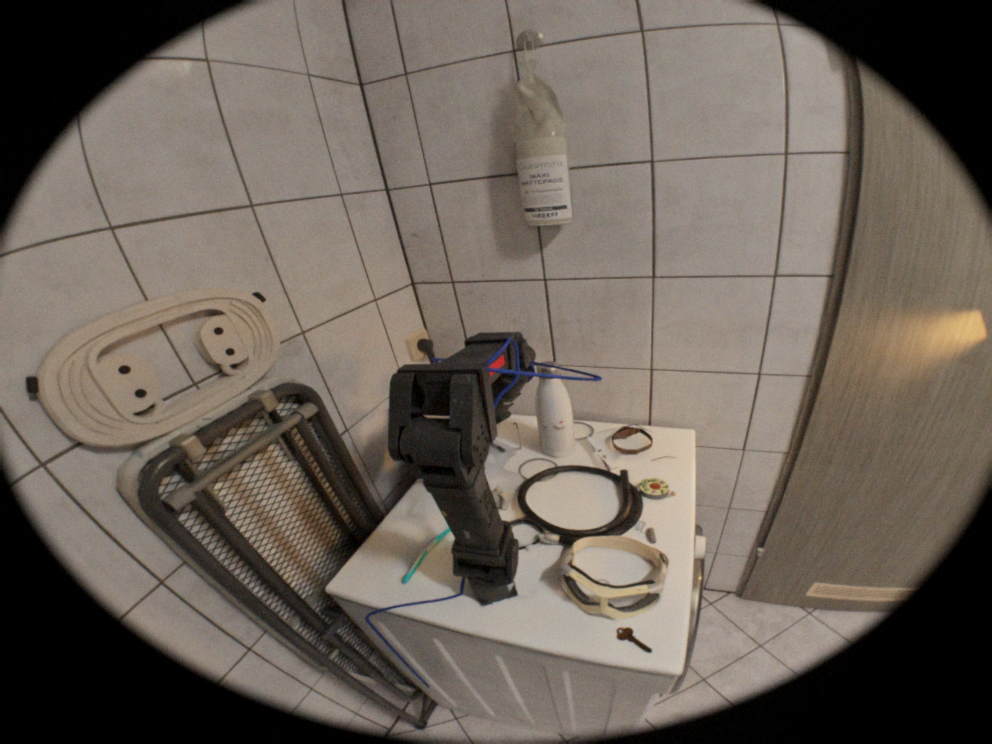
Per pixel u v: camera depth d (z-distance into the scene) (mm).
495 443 777
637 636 504
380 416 903
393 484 955
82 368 394
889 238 615
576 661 500
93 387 406
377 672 781
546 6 605
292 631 595
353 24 704
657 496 740
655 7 561
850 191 614
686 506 721
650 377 929
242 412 546
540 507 762
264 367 605
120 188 426
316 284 721
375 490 895
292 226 664
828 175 621
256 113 575
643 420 995
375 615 623
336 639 681
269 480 628
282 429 604
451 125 766
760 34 537
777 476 961
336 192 747
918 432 752
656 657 471
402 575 643
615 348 915
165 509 444
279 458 647
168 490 486
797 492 935
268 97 588
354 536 776
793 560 1052
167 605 474
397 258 928
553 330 939
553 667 537
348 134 757
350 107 753
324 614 698
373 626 597
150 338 477
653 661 467
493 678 657
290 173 649
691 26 564
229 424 525
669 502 735
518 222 831
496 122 739
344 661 747
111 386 420
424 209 877
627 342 899
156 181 463
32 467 355
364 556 687
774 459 939
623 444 914
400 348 957
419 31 683
